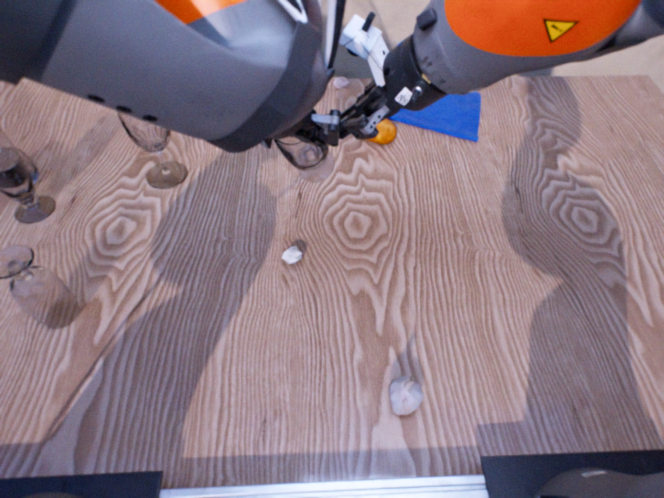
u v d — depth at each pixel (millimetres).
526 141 1134
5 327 797
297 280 867
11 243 911
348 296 846
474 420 710
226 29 270
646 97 1259
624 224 968
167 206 980
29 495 606
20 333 790
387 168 1065
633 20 391
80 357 764
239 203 988
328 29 305
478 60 404
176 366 757
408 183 1035
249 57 258
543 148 1119
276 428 698
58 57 214
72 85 234
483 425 706
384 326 809
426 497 616
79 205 977
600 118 1197
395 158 1087
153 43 224
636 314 833
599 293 859
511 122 1181
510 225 961
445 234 943
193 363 761
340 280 868
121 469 660
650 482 462
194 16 267
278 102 285
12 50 201
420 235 941
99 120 1159
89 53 215
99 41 212
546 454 647
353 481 627
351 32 480
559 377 756
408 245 924
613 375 760
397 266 891
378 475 660
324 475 659
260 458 671
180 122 274
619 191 1030
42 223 944
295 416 710
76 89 238
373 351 779
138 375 746
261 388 736
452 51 411
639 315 831
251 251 908
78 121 1155
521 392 739
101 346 777
